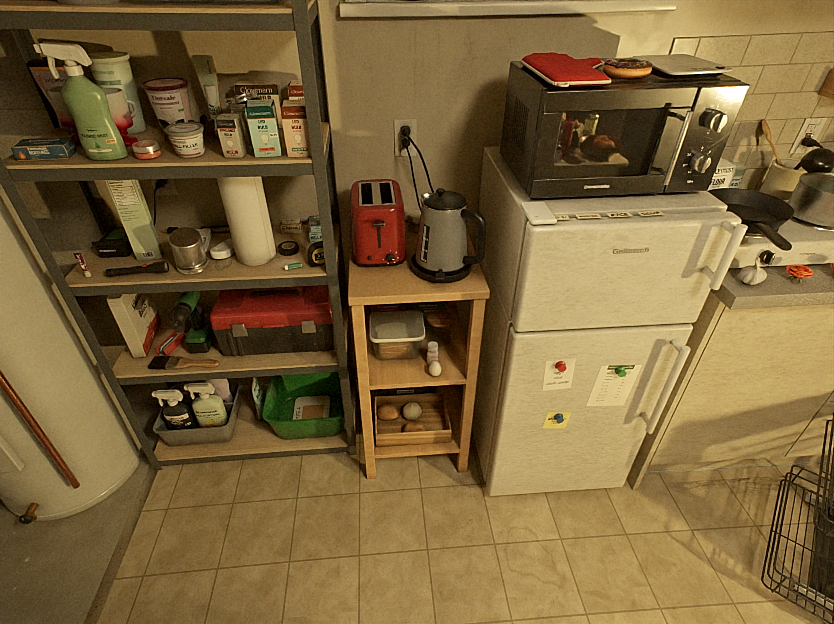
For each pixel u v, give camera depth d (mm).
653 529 1707
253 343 1646
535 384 1422
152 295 1829
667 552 1645
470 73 1459
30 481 1611
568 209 1181
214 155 1250
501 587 1553
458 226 1323
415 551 1642
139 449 1930
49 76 1316
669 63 1169
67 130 1383
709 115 1105
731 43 1468
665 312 1296
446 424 1883
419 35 1388
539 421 1524
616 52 1460
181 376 1625
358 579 1572
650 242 1160
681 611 1505
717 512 1760
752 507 1777
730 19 1436
